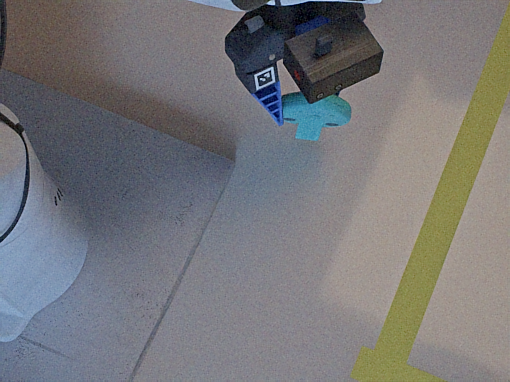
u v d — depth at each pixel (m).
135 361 0.981
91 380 0.975
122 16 1.123
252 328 1.009
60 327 0.992
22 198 0.828
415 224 1.045
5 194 0.790
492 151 1.072
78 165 1.047
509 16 1.124
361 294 1.021
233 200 1.053
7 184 0.774
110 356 0.983
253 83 0.933
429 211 1.050
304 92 0.876
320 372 0.995
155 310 0.998
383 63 1.105
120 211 1.031
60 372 0.978
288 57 0.874
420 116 1.085
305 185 1.059
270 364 0.997
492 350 1.003
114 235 1.023
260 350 1.002
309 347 1.003
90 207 1.033
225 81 1.097
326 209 1.050
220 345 1.003
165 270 1.011
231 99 1.090
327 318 1.013
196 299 1.018
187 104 1.088
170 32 1.116
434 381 0.992
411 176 1.062
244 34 0.914
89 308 0.998
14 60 1.104
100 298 1.002
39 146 1.054
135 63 1.104
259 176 1.062
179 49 1.110
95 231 1.024
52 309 0.998
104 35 1.115
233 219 1.046
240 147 1.072
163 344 1.003
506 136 1.077
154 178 1.043
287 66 0.887
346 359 0.999
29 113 1.066
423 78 1.099
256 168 1.065
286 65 0.888
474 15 1.124
